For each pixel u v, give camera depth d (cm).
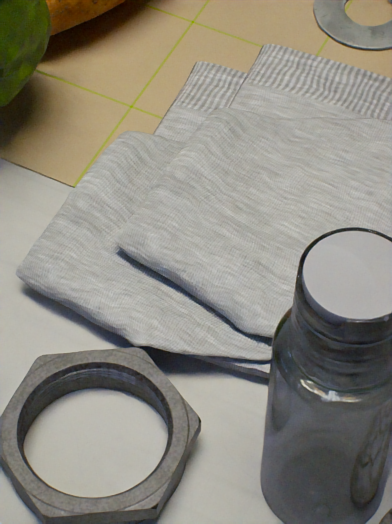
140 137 43.9
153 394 38.3
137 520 36.8
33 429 38.8
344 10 48.8
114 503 35.8
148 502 35.9
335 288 29.7
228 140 43.3
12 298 41.5
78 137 45.3
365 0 49.4
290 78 46.5
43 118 45.8
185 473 38.0
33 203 43.7
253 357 39.1
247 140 43.6
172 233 40.3
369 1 49.3
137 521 36.9
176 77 47.0
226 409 39.2
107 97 46.4
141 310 39.3
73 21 46.1
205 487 37.7
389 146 44.1
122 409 39.2
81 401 39.3
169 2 49.2
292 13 48.9
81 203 41.9
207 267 39.8
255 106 45.5
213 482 37.8
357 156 43.7
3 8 39.4
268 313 39.3
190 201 41.3
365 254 30.2
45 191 44.0
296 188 42.6
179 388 39.6
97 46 47.9
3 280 41.9
